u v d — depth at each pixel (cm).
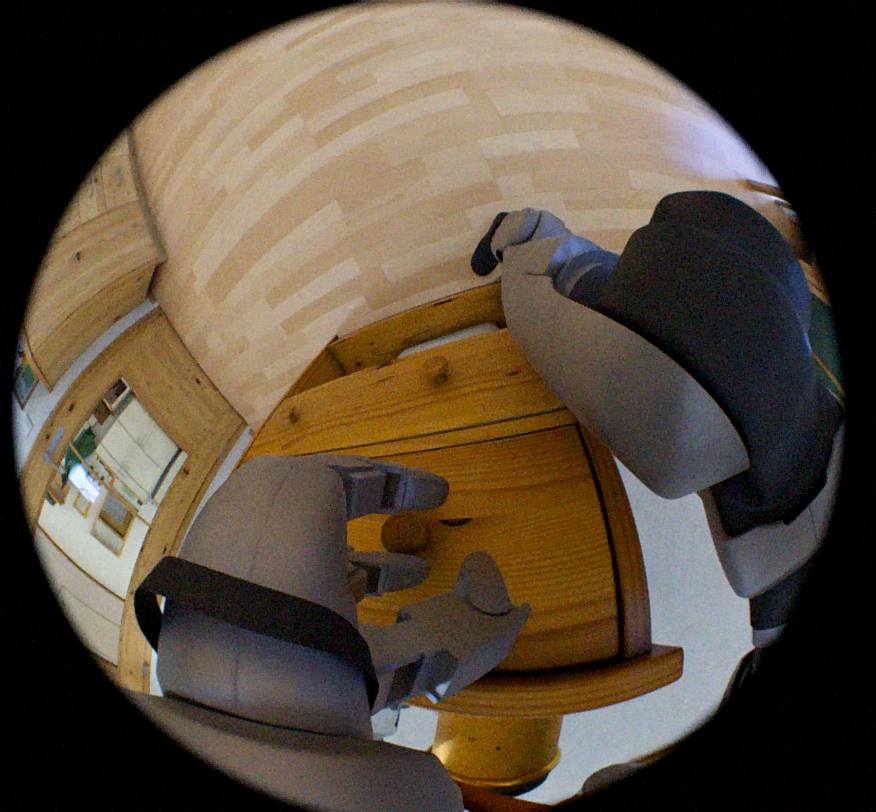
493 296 57.3
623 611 7.4
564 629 8.5
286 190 43.5
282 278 65.5
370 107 25.7
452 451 22.3
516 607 5.9
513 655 8.5
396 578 11.7
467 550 15.0
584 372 6.9
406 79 18.2
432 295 67.7
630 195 31.9
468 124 29.6
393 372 38.9
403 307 71.4
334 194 46.3
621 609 7.7
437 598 6.2
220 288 66.5
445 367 29.2
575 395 7.5
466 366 31.8
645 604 6.8
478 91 20.4
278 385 101.7
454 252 57.6
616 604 8.1
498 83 16.9
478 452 21.0
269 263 61.2
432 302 66.9
